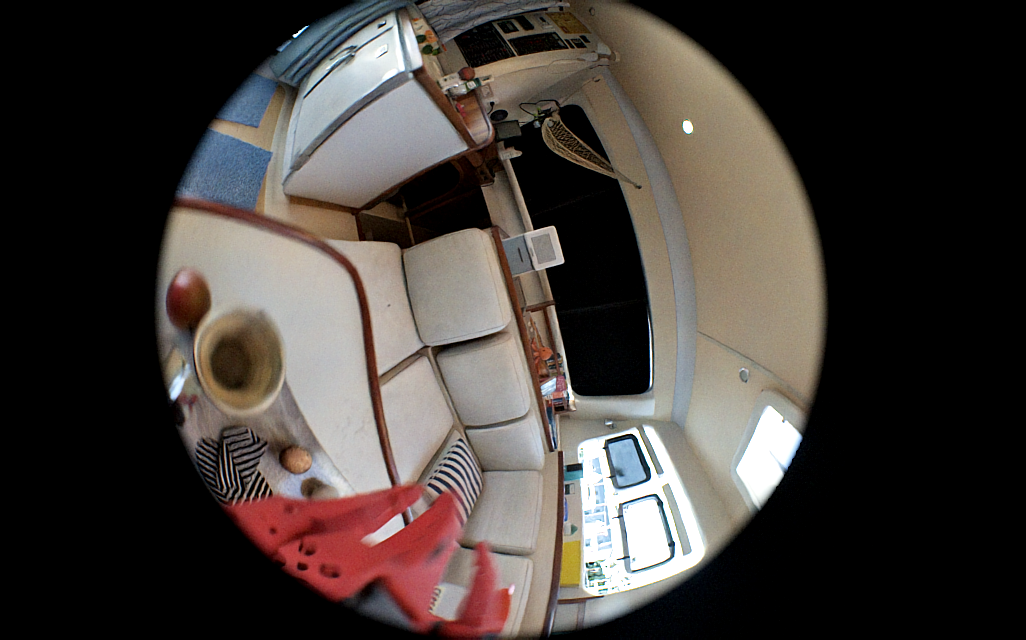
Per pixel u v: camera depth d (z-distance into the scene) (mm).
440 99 533
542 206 1583
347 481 221
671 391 1228
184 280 52
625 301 1419
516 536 616
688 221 816
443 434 938
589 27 463
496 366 1016
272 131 492
